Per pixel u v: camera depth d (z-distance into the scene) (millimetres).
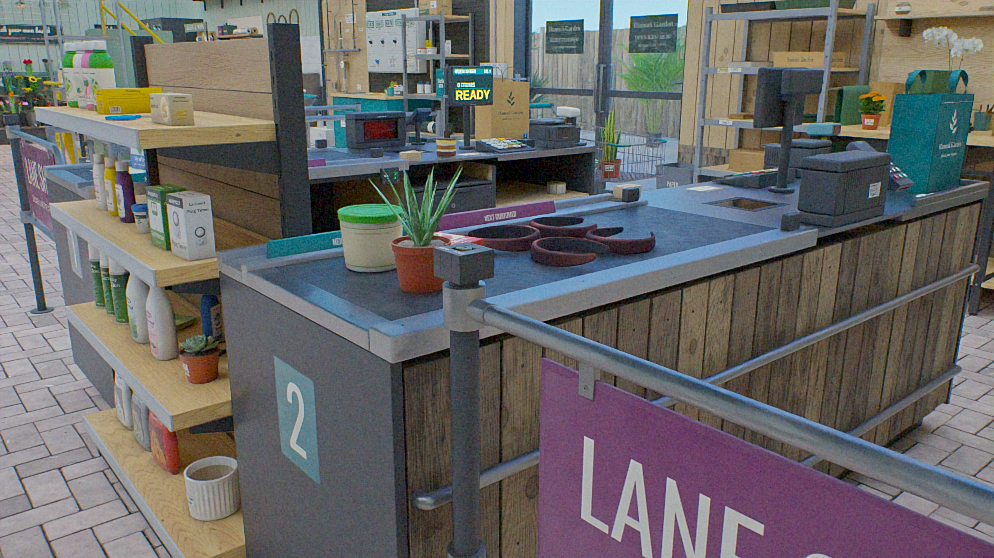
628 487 869
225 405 1698
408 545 1192
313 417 1327
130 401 2334
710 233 1807
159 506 1952
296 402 1374
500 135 3975
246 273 1457
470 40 7708
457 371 1069
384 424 1132
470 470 1109
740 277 1642
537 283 1384
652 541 855
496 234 1748
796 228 1795
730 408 731
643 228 1859
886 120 4559
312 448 1353
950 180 2478
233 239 1813
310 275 1430
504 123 3973
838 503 672
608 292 1360
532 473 1340
